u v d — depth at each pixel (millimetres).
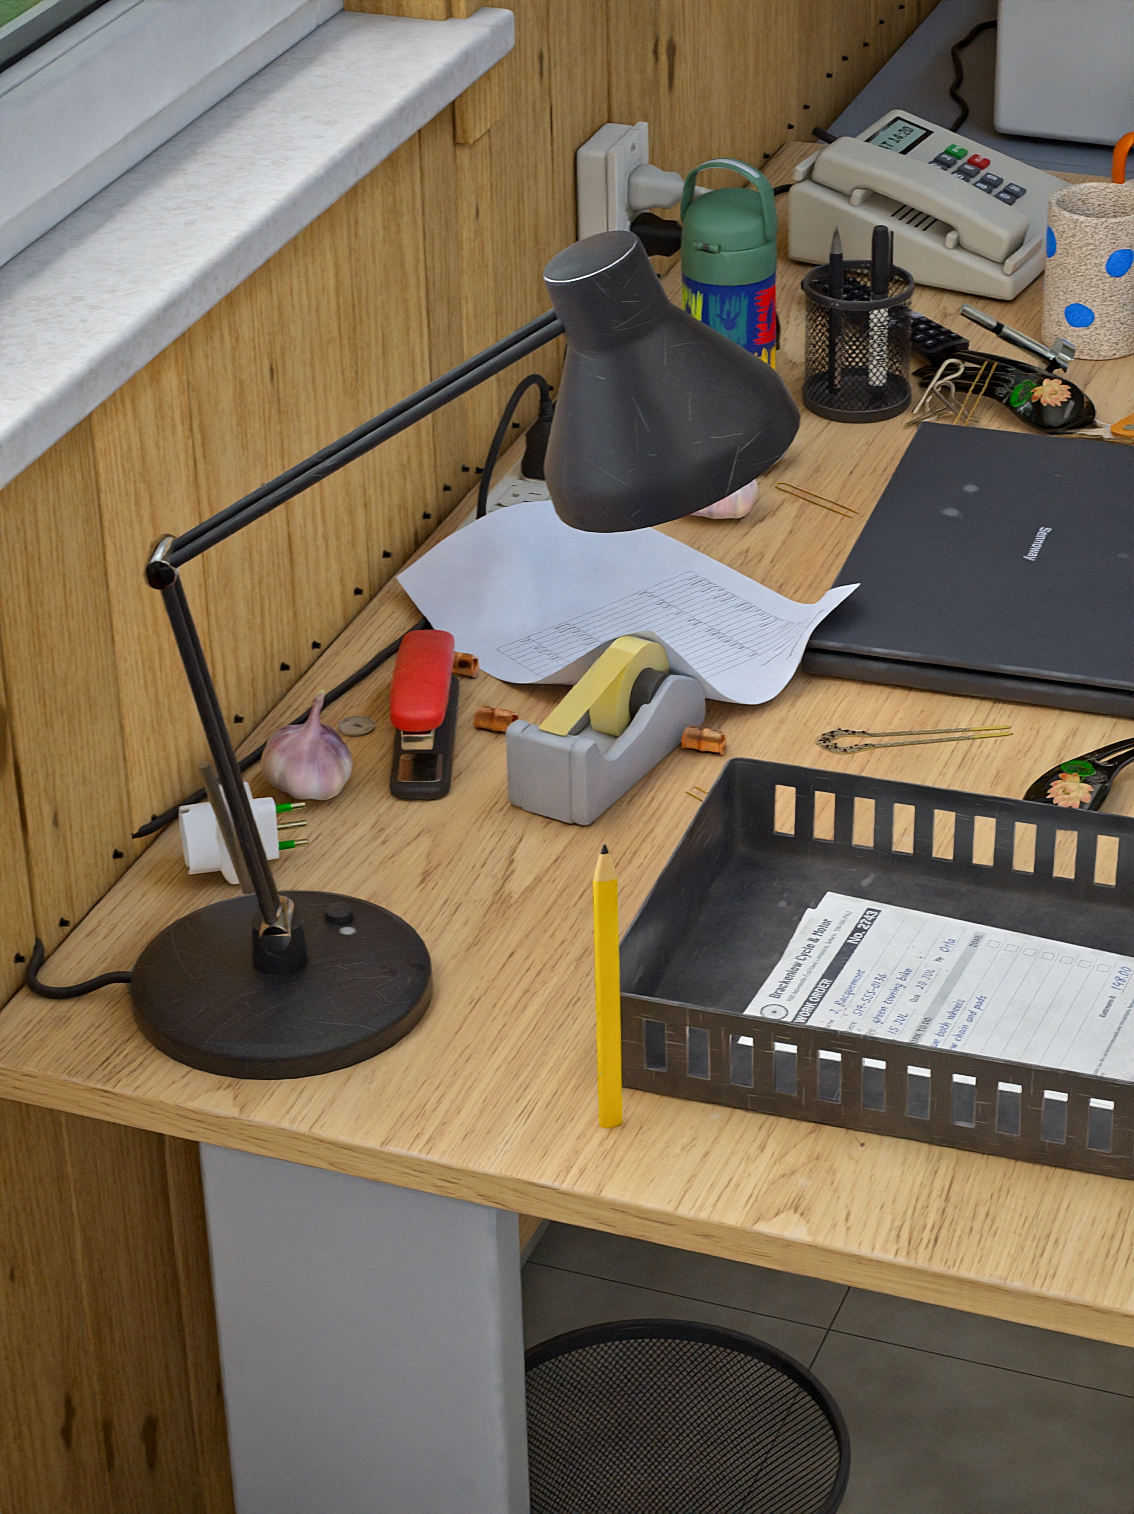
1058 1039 1900
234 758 1898
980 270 2768
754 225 2487
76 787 2010
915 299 2788
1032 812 2002
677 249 2644
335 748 2133
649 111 2751
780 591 2366
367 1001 1924
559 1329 2831
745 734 2202
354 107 2193
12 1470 2081
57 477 1925
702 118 2879
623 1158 1827
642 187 2618
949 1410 2735
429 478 2447
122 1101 1893
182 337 2042
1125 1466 2674
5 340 1893
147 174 2102
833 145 2813
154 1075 1901
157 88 2073
